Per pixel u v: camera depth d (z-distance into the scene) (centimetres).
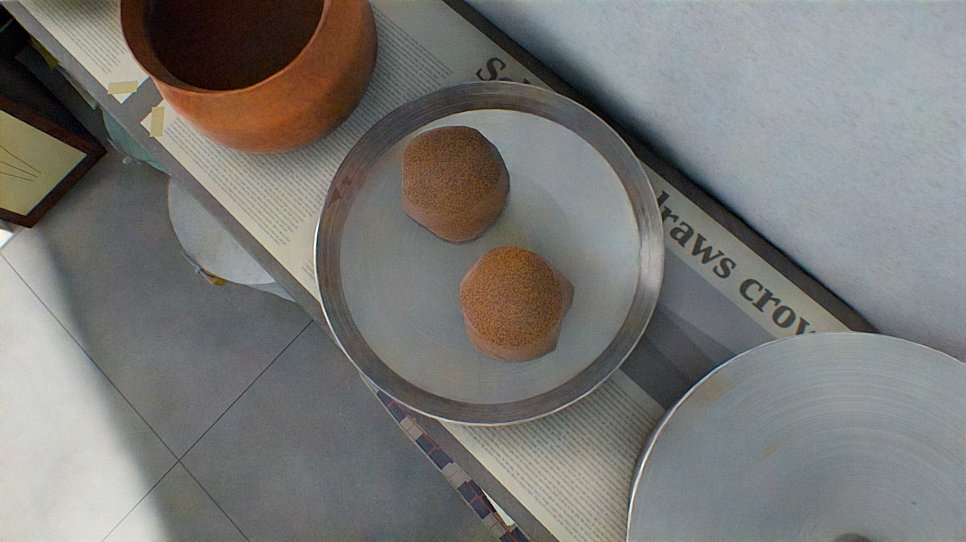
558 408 48.0
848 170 37.4
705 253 52.5
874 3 27.0
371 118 58.0
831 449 36.9
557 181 53.6
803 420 37.5
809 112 35.9
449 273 53.1
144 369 189.5
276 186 57.8
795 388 37.8
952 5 24.5
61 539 182.5
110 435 186.8
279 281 56.1
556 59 55.4
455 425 52.1
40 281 198.6
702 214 53.2
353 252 54.3
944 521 35.5
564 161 53.9
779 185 44.5
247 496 179.2
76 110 208.8
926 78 28.1
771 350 38.5
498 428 51.7
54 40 63.4
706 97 42.5
